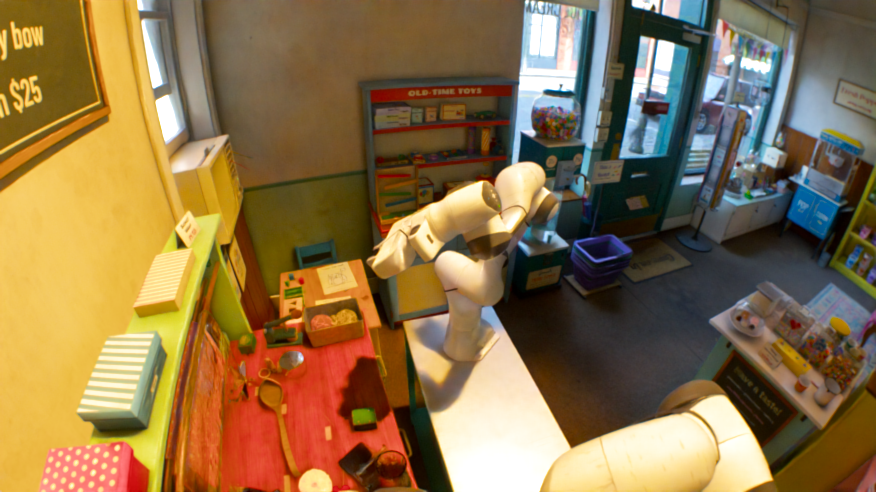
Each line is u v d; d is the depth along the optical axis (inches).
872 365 71.14
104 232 25.81
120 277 27.66
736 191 131.53
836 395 35.41
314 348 47.78
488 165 100.50
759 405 55.33
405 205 88.58
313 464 33.74
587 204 113.52
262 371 43.78
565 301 109.13
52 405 14.89
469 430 41.66
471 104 89.35
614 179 103.38
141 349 18.80
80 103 21.78
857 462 32.95
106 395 15.49
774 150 143.41
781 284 113.04
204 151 52.39
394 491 15.92
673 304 106.52
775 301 54.41
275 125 77.38
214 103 66.26
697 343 91.57
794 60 124.52
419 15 74.66
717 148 117.66
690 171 147.09
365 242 101.94
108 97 26.89
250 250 86.44
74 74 20.44
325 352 47.29
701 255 130.89
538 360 89.90
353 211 95.75
